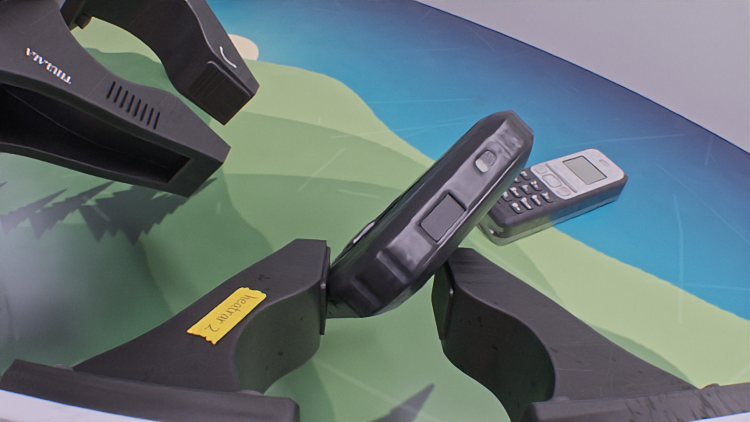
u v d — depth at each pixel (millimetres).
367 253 87
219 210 327
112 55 513
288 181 353
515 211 306
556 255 311
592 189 330
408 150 390
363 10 630
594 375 73
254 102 436
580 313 276
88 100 85
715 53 411
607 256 312
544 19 542
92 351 237
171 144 104
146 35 146
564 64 541
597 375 73
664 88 474
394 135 405
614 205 353
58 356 232
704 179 388
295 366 101
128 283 275
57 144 95
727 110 429
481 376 101
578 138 420
